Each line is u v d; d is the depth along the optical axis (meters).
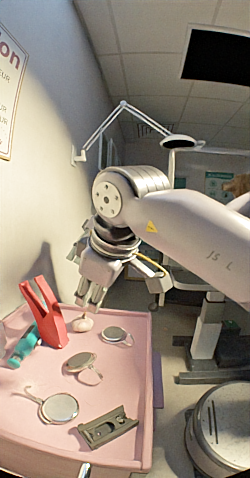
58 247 0.867
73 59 0.743
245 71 0.992
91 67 1.014
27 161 0.576
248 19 0.535
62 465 0.151
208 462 0.340
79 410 0.217
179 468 0.405
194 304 1.735
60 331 0.370
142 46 0.929
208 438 0.422
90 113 1.143
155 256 2.699
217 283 0.127
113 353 0.372
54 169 0.770
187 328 1.576
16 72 0.404
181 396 0.848
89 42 0.883
